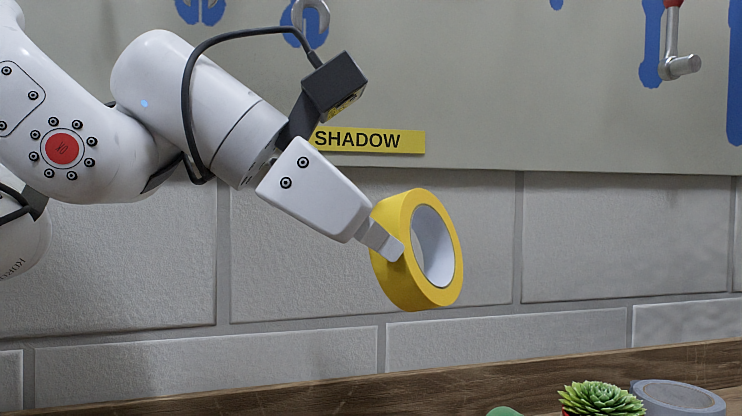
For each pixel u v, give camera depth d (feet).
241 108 1.324
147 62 1.280
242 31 1.375
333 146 2.095
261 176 2.061
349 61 1.352
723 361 2.758
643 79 2.549
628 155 2.545
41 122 1.103
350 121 2.119
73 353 1.885
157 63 1.285
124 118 1.236
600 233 2.562
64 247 1.860
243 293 2.060
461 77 2.259
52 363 1.866
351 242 2.183
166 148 1.417
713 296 2.807
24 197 1.439
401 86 2.178
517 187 2.414
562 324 2.518
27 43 1.136
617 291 2.608
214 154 1.333
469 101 2.275
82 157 1.117
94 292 1.895
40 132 1.103
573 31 2.420
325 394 2.111
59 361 1.872
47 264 1.846
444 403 2.274
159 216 1.951
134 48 1.283
